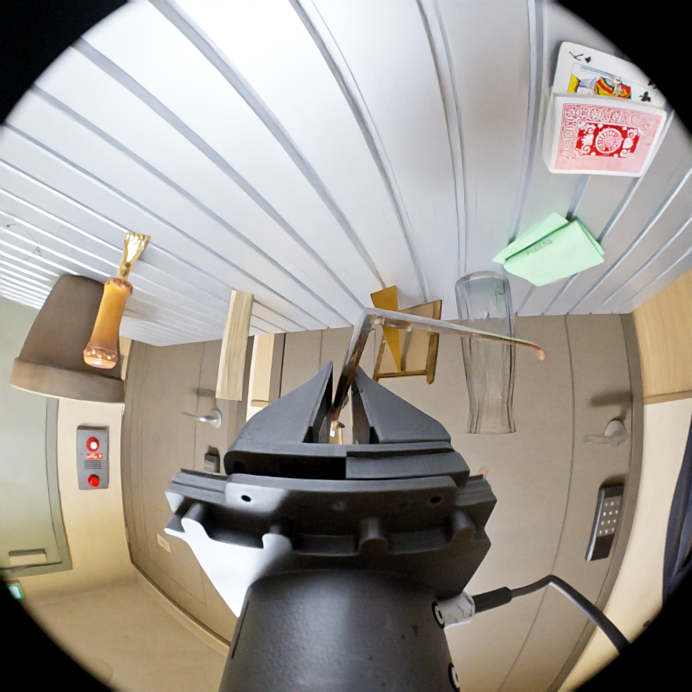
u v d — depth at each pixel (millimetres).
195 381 911
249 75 89
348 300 427
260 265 321
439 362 593
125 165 133
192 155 143
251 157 155
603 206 137
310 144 146
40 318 239
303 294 410
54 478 705
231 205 207
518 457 472
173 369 991
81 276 297
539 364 496
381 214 220
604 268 222
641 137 53
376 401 87
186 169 155
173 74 74
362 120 134
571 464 412
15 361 197
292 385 733
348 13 55
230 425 790
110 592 740
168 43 53
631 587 227
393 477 52
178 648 577
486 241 237
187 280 356
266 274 345
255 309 483
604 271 228
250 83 94
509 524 438
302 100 110
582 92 56
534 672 227
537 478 440
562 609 293
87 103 65
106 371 329
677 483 254
